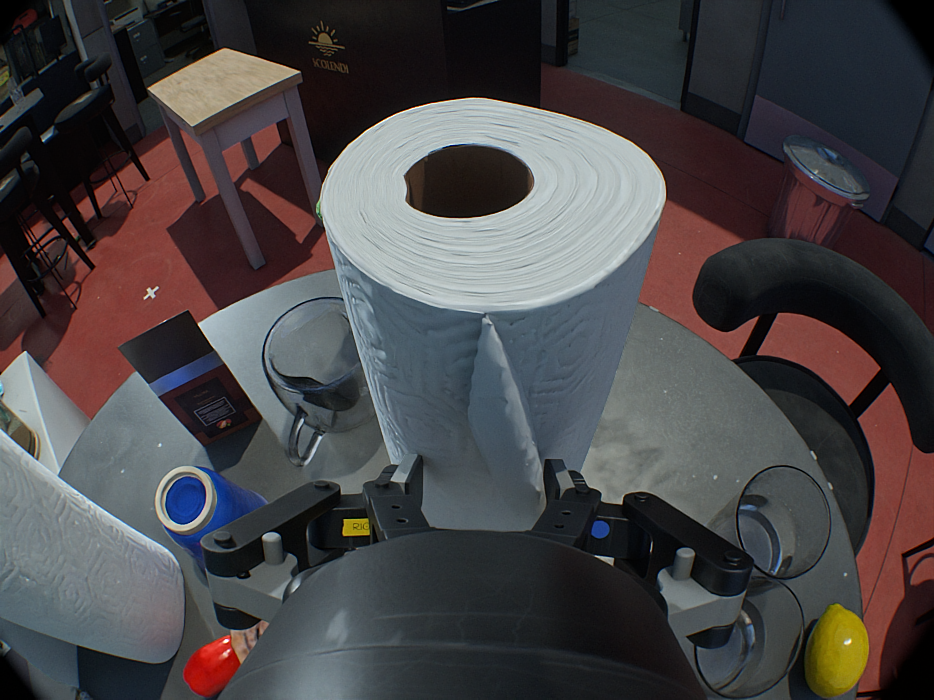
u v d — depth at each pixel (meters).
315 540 0.148
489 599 0.052
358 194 0.160
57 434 0.652
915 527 1.113
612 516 0.146
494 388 0.139
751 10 1.928
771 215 1.951
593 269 0.134
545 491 0.188
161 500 0.301
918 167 1.689
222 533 0.108
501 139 0.177
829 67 1.770
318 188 2.041
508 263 0.137
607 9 4.313
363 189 0.162
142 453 0.415
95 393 1.710
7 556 0.153
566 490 0.157
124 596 0.251
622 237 0.141
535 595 0.053
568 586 0.057
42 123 2.647
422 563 0.061
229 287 2.006
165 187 2.605
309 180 1.982
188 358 0.343
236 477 0.400
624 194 0.153
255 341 0.489
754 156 2.458
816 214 1.636
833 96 1.869
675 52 3.500
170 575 0.321
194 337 0.334
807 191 1.608
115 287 2.095
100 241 2.364
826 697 0.210
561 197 0.153
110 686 0.268
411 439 0.192
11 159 1.341
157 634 0.277
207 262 2.121
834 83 1.810
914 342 0.474
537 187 0.157
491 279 0.134
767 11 1.850
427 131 0.183
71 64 2.573
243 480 0.398
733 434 0.394
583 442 0.243
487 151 0.176
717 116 2.602
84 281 2.161
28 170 1.538
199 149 2.846
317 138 2.420
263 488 0.393
